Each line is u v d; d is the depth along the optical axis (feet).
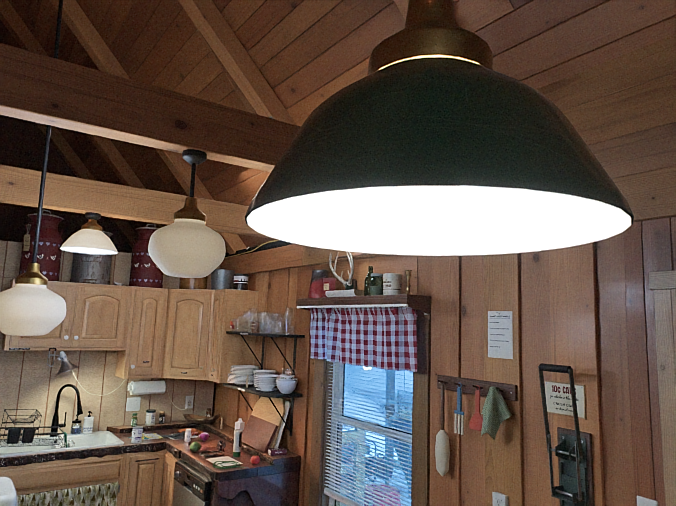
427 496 9.300
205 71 12.811
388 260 10.888
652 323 6.600
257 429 13.565
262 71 12.203
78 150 22.312
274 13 10.813
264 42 11.546
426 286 9.916
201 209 11.692
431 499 9.207
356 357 10.881
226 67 12.209
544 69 8.055
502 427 8.187
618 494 6.786
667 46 6.822
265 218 1.715
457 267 9.261
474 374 8.797
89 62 16.704
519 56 8.168
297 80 11.648
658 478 6.385
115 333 14.781
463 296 9.161
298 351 13.262
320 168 1.207
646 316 6.664
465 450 8.792
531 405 7.889
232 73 12.210
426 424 9.469
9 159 21.910
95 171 22.486
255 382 13.017
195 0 11.517
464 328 9.070
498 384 8.248
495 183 1.079
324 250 12.594
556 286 7.690
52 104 5.588
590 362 7.175
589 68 7.648
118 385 15.678
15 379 14.311
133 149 18.466
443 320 9.399
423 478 9.399
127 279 16.075
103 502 13.311
